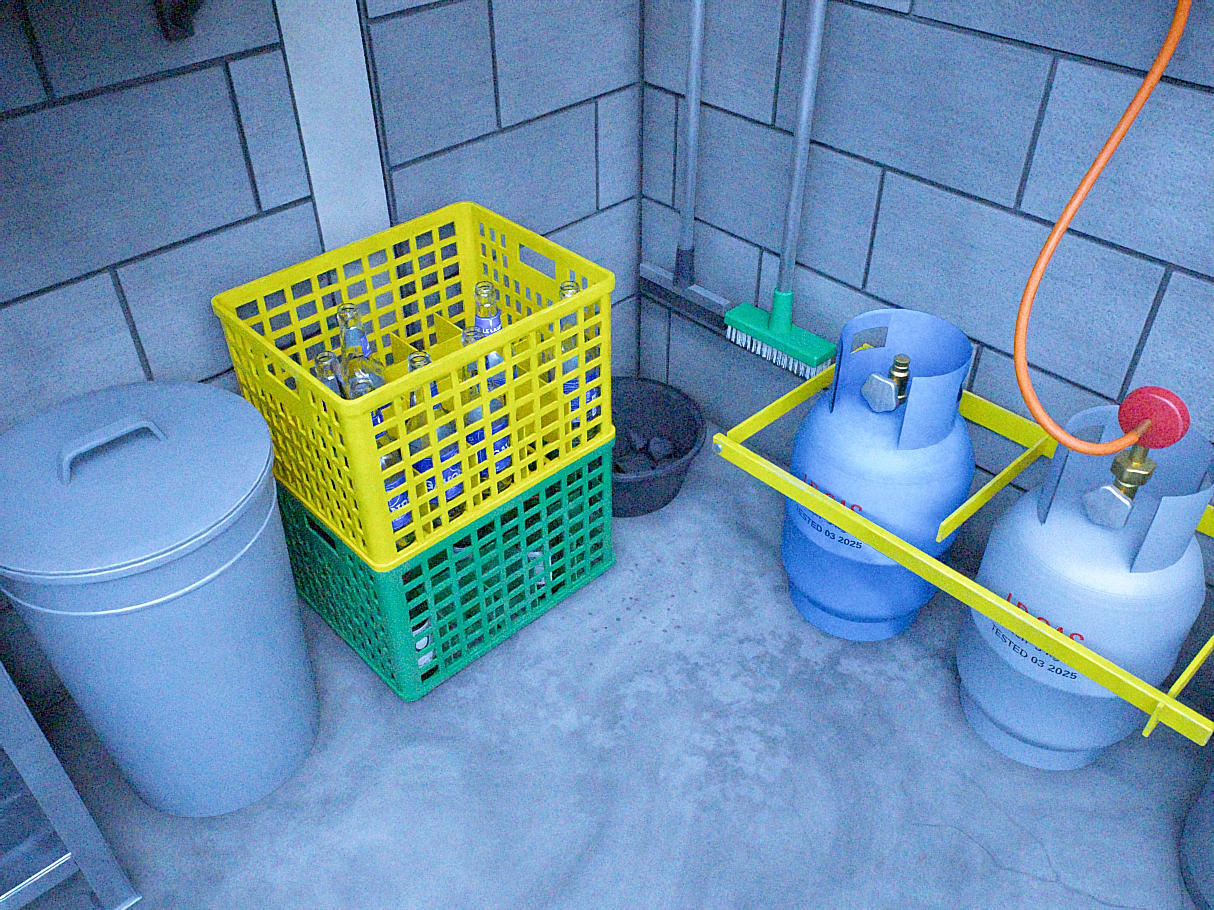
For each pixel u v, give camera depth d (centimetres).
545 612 160.7
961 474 137.4
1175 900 123.5
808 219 158.2
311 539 146.1
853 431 137.2
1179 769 137.5
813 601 152.9
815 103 147.7
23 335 120.9
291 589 127.9
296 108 131.6
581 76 161.9
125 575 102.4
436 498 133.2
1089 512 119.5
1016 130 127.5
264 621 120.8
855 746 140.9
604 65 164.1
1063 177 125.9
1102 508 117.7
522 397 133.9
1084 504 123.3
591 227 179.5
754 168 161.6
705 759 139.7
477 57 146.9
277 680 127.4
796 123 144.6
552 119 161.8
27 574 101.4
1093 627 118.2
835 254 157.3
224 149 127.3
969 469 139.1
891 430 136.1
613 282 134.9
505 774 138.2
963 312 145.0
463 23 142.7
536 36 152.3
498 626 158.6
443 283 157.4
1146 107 115.4
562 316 131.5
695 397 198.1
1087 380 135.5
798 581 152.9
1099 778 136.6
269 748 131.5
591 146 170.4
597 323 142.2
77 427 117.4
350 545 133.0
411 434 122.6
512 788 136.6
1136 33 112.8
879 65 137.5
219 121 125.2
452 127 149.4
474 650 152.3
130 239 124.3
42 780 107.3
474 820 133.0
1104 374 133.4
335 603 151.6
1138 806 133.3
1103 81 117.5
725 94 159.3
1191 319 122.0
